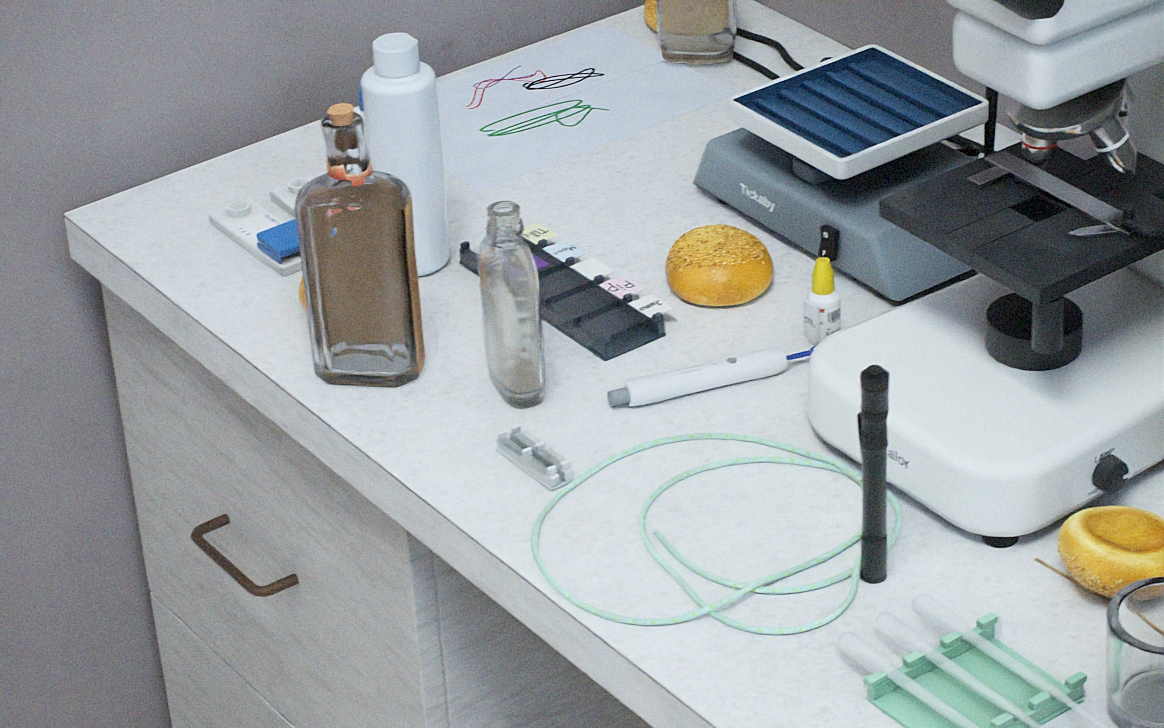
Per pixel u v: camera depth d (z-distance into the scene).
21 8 2.080
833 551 1.709
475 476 1.804
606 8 2.406
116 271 2.079
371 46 2.281
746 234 1.975
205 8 2.175
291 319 1.977
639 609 1.679
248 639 2.175
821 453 1.804
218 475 2.108
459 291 1.997
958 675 1.604
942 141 2.145
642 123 2.193
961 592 1.674
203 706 2.311
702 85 2.242
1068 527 1.653
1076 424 1.706
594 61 2.288
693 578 1.701
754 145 2.047
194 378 2.081
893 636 1.643
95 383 2.258
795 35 2.310
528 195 2.107
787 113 2.000
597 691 2.043
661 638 1.654
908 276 1.942
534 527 1.747
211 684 2.277
